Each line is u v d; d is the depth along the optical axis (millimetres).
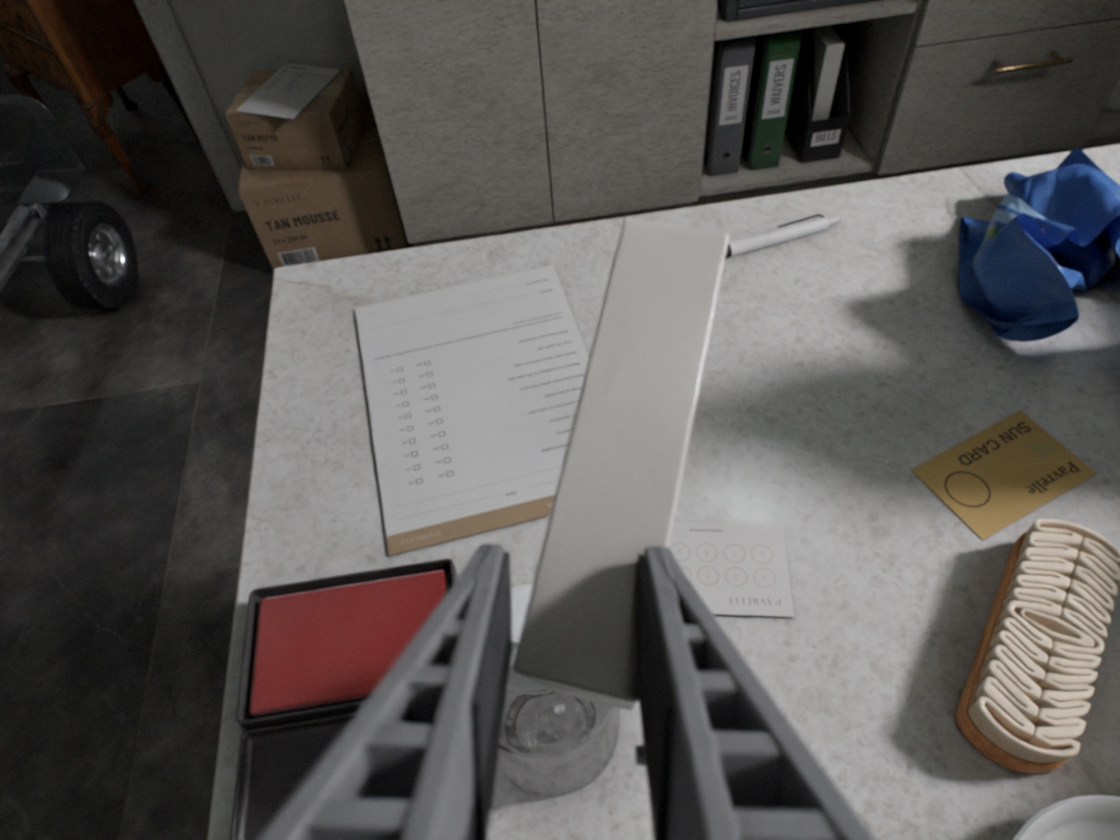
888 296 546
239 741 391
